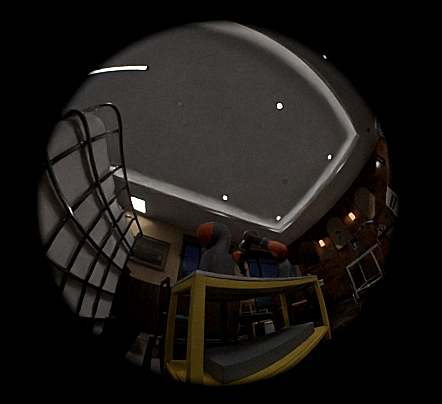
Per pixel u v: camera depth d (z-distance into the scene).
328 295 1.603
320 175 2.143
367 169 1.429
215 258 0.578
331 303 1.392
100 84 0.767
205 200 2.657
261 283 0.459
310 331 0.360
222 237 0.747
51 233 0.135
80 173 0.276
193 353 0.156
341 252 1.821
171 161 2.049
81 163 0.268
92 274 0.345
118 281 0.592
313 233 2.886
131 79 0.945
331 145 1.642
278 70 0.952
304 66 0.764
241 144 1.862
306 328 0.379
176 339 0.966
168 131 1.685
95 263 0.373
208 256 0.627
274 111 1.445
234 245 3.225
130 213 2.472
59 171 0.161
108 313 0.371
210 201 2.675
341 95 0.766
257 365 0.178
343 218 2.049
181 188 2.445
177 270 2.107
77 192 0.276
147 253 2.048
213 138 1.802
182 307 1.588
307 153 1.855
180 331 1.226
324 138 1.585
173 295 0.555
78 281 0.216
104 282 0.417
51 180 0.123
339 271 1.659
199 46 0.740
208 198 2.620
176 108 1.443
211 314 1.665
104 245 0.470
